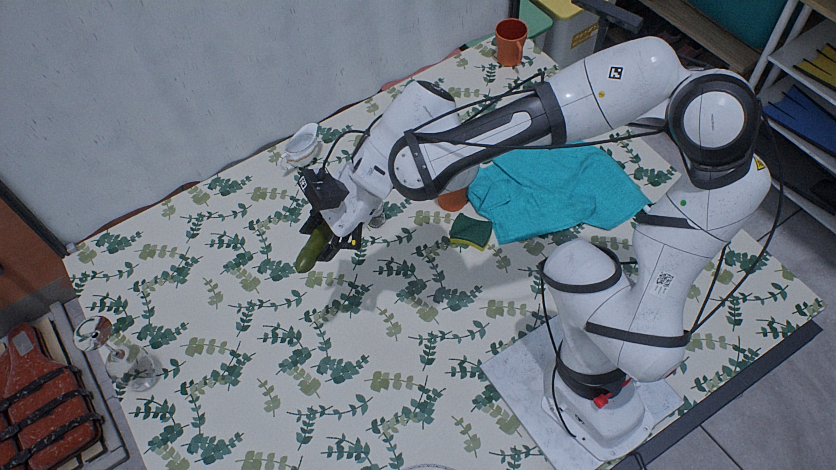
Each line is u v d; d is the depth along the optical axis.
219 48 1.434
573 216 1.523
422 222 1.560
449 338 1.399
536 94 0.911
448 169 0.942
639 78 0.879
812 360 2.166
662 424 1.280
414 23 1.699
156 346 1.425
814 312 1.387
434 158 0.942
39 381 2.137
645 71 0.876
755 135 0.875
